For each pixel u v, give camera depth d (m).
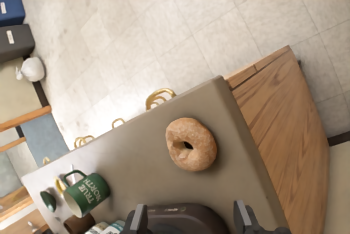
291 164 0.452
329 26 0.896
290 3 0.962
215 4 1.167
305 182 0.499
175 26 1.343
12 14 2.199
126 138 0.459
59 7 1.918
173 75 1.467
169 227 0.398
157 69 1.521
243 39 1.152
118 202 0.568
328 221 0.567
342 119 0.988
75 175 0.664
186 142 0.376
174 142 0.361
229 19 1.155
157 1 1.351
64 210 0.868
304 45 0.993
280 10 1.000
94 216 0.697
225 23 1.175
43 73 2.357
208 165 0.342
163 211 0.421
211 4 1.179
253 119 0.371
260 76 0.471
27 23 2.377
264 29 1.075
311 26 0.945
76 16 1.815
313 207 0.504
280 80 0.592
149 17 1.422
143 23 1.462
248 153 0.323
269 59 0.585
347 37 0.863
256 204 0.338
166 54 1.444
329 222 0.560
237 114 0.334
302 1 0.927
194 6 1.235
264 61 0.541
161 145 0.410
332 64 0.944
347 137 0.939
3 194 4.740
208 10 1.200
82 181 0.539
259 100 0.420
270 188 0.342
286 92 0.600
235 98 0.346
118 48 1.656
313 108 0.887
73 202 0.552
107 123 2.020
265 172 0.345
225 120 0.323
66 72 2.152
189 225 0.371
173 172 0.416
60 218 0.959
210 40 1.254
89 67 1.917
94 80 1.932
